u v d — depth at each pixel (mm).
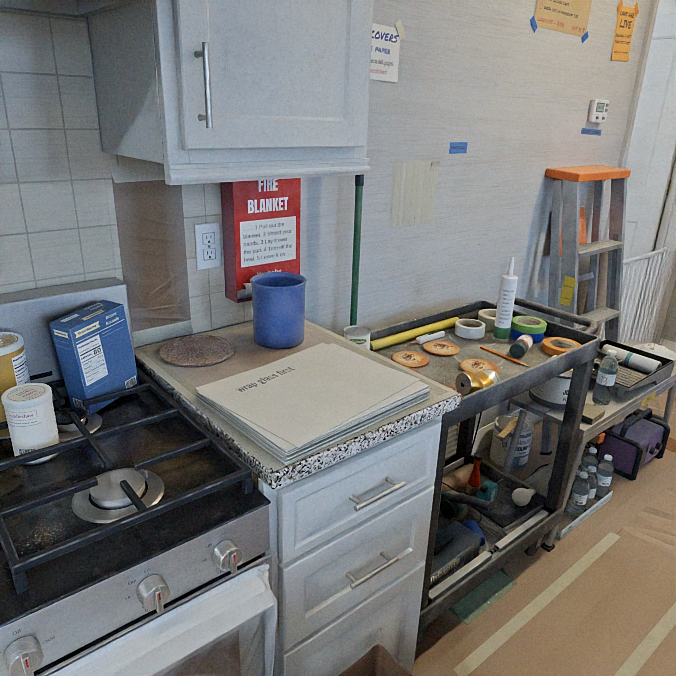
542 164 2258
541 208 2351
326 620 1150
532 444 2719
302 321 1399
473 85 1865
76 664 767
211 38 934
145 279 1339
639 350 2367
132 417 1154
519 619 1766
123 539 829
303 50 1040
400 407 1117
